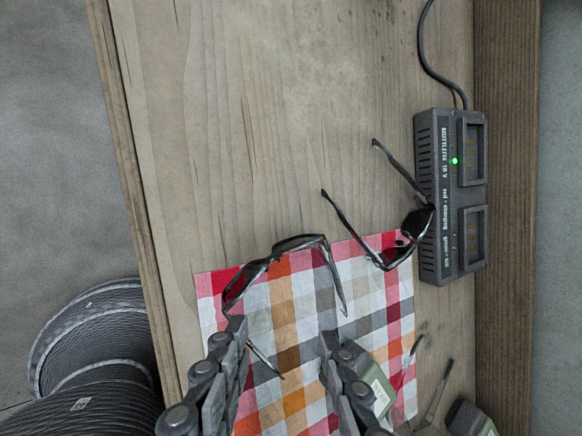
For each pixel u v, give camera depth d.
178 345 0.247
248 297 0.276
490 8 0.410
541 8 0.364
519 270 0.429
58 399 0.454
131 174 0.219
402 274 0.394
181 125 0.234
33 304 0.838
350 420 0.098
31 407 0.446
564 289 0.394
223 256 0.262
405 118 0.374
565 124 0.365
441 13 0.395
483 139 0.392
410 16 0.364
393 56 0.354
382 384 0.301
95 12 0.200
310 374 0.323
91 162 0.882
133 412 0.457
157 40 0.220
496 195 0.443
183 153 0.237
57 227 0.852
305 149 0.298
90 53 0.860
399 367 0.407
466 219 0.381
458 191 0.385
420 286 0.421
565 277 0.391
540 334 0.431
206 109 0.243
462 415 0.465
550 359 0.424
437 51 0.397
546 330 0.423
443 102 0.414
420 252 0.404
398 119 0.368
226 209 0.259
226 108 0.252
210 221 0.253
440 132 0.353
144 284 0.230
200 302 0.252
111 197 0.917
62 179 0.849
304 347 0.316
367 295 0.361
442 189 0.365
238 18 0.251
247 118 0.263
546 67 0.374
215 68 0.244
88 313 0.760
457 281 0.472
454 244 0.390
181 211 0.240
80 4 0.839
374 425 0.098
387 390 0.306
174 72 0.228
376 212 0.360
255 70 0.263
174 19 0.225
